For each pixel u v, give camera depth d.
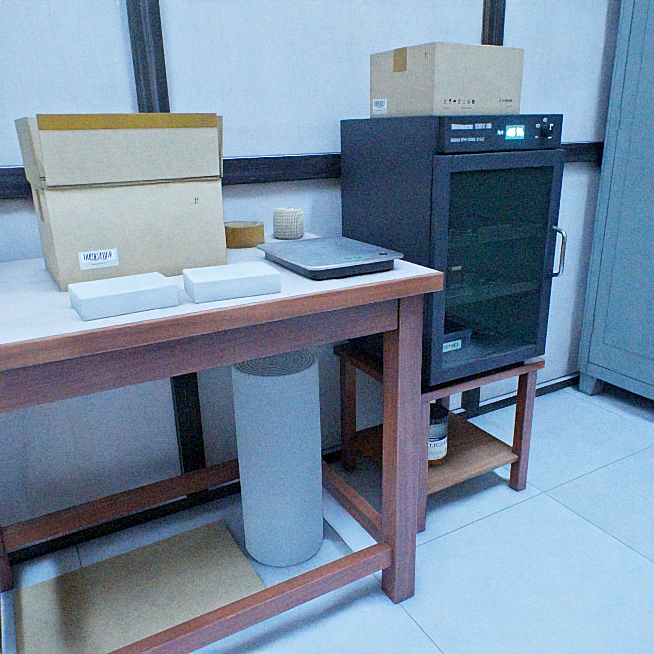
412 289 1.051
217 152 1.059
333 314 1.020
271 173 1.503
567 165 2.055
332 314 1.019
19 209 1.271
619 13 1.982
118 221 1.010
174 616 1.265
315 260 1.051
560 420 2.095
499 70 1.364
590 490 1.692
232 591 1.330
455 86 1.307
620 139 1.970
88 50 1.255
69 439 1.458
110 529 1.550
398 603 1.305
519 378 1.603
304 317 0.992
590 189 2.146
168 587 1.346
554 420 2.096
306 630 1.240
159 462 1.595
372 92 1.459
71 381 0.832
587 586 1.341
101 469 1.520
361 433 1.802
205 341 0.916
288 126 1.518
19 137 1.054
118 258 1.026
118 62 1.288
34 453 1.426
